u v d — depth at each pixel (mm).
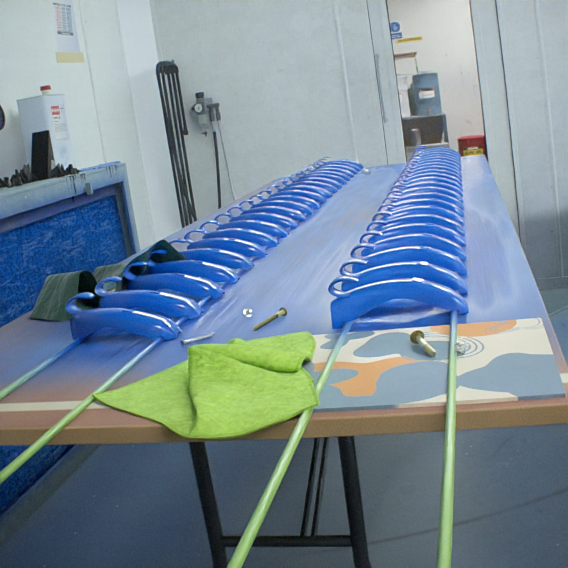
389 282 952
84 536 2042
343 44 3730
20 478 2248
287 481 2215
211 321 1068
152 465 2441
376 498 2045
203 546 1924
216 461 2411
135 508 2169
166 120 3761
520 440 2244
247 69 3858
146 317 1002
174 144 3781
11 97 2812
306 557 1814
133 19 3842
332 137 3854
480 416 655
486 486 2014
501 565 1658
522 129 3652
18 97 2860
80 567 1887
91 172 2759
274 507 2076
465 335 843
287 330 974
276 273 1317
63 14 3237
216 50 3866
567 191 3677
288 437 698
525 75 3586
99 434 739
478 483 2037
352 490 1168
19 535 2082
